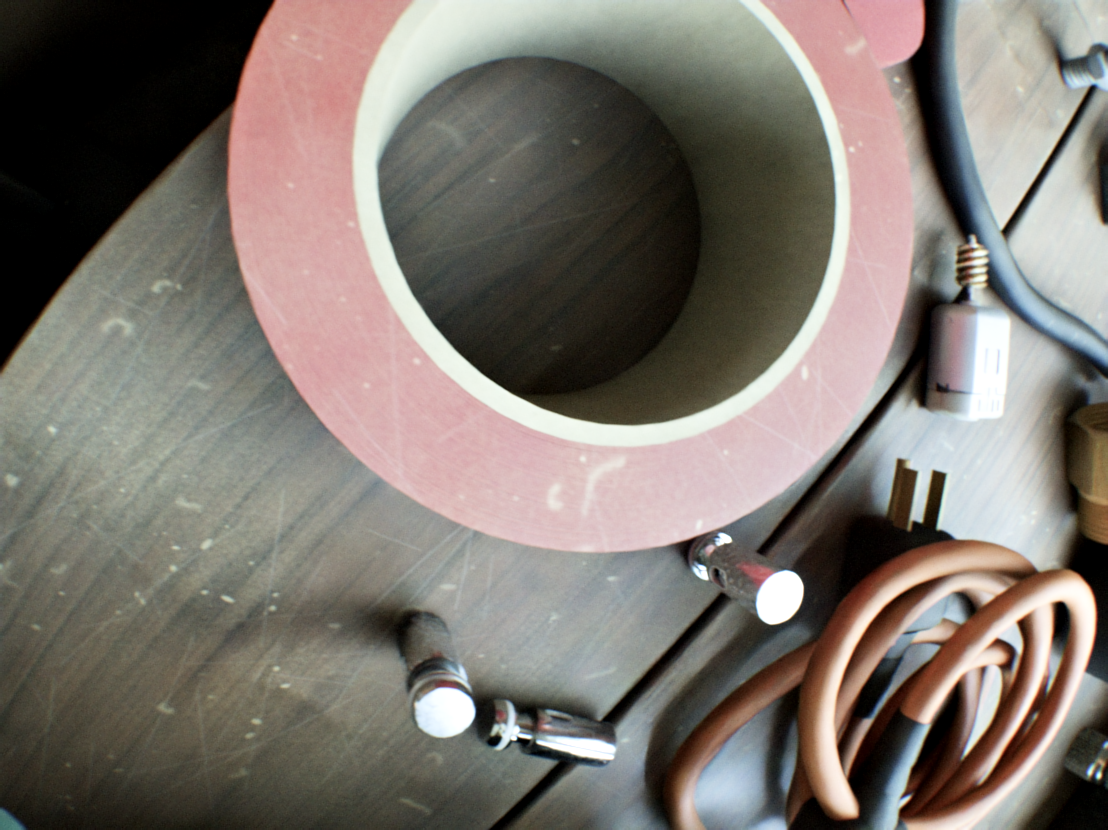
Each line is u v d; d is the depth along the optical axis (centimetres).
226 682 13.0
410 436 8.7
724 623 16.8
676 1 9.8
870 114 10.2
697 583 16.3
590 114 13.4
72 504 11.4
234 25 80.5
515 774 15.6
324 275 8.0
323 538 13.2
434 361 8.6
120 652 12.1
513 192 13.2
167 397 11.7
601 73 13.3
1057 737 25.6
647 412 10.9
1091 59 16.6
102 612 11.9
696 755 15.9
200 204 11.3
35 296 59.0
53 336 10.7
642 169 14.0
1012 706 16.8
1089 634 16.2
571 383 14.4
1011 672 17.7
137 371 11.4
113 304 11.1
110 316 11.1
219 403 12.1
